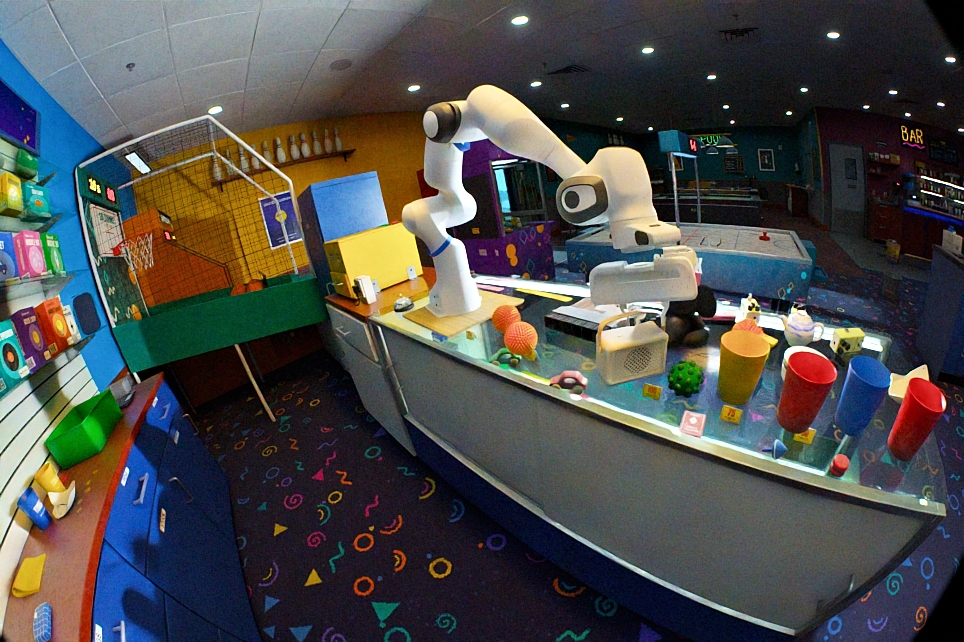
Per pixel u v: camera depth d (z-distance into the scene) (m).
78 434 0.490
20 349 0.319
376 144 4.223
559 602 0.781
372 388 1.631
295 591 0.905
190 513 0.809
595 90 4.411
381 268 1.592
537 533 0.866
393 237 1.605
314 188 1.691
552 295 1.055
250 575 0.951
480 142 2.985
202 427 2.234
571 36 2.374
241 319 1.984
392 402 1.424
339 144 3.763
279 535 1.203
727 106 4.666
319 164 3.772
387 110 4.128
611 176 0.453
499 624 0.748
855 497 0.138
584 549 0.690
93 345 1.052
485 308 1.044
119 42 0.611
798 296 1.160
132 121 1.417
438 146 0.780
